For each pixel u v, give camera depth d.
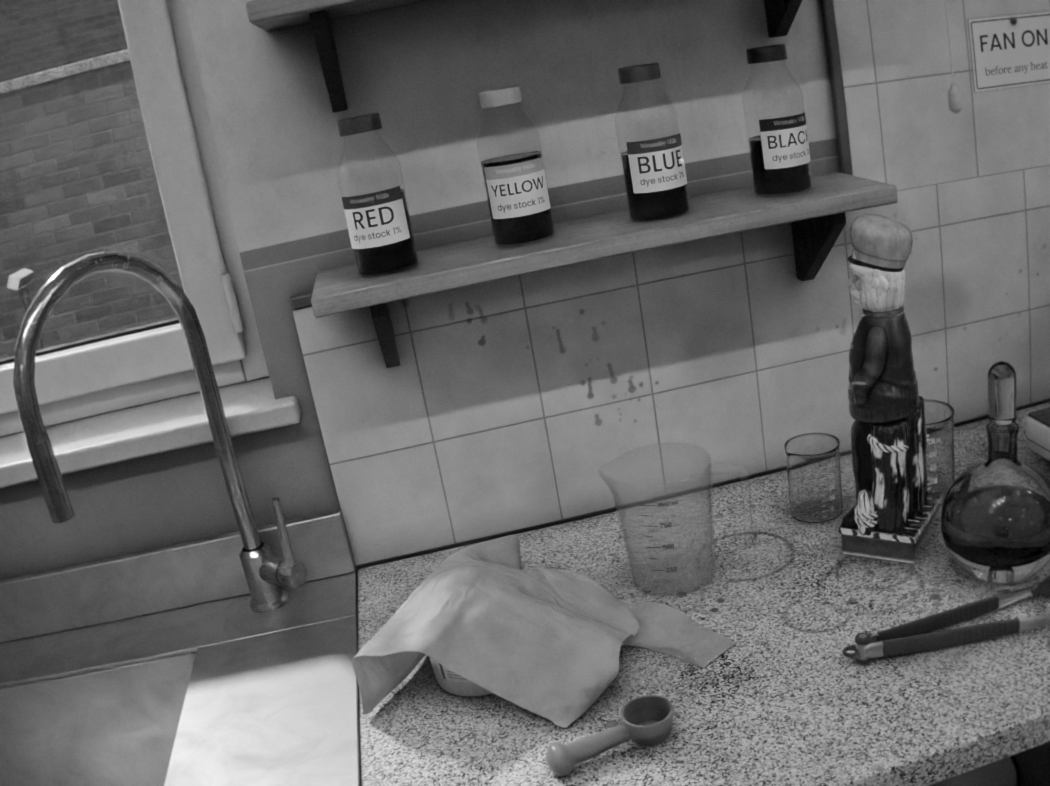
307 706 1.078
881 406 1.115
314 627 1.241
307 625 1.248
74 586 1.309
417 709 1.046
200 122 1.304
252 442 1.323
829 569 1.164
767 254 1.351
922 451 1.152
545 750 0.948
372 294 1.121
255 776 0.971
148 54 1.247
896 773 0.835
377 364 1.311
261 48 1.184
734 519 1.327
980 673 0.924
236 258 1.364
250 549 1.285
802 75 1.297
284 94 1.204
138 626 1.310
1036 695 0.874
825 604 1.097
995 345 1.449
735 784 0.855
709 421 1.408
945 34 1.301
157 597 1.332
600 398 1.372
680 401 1.392
